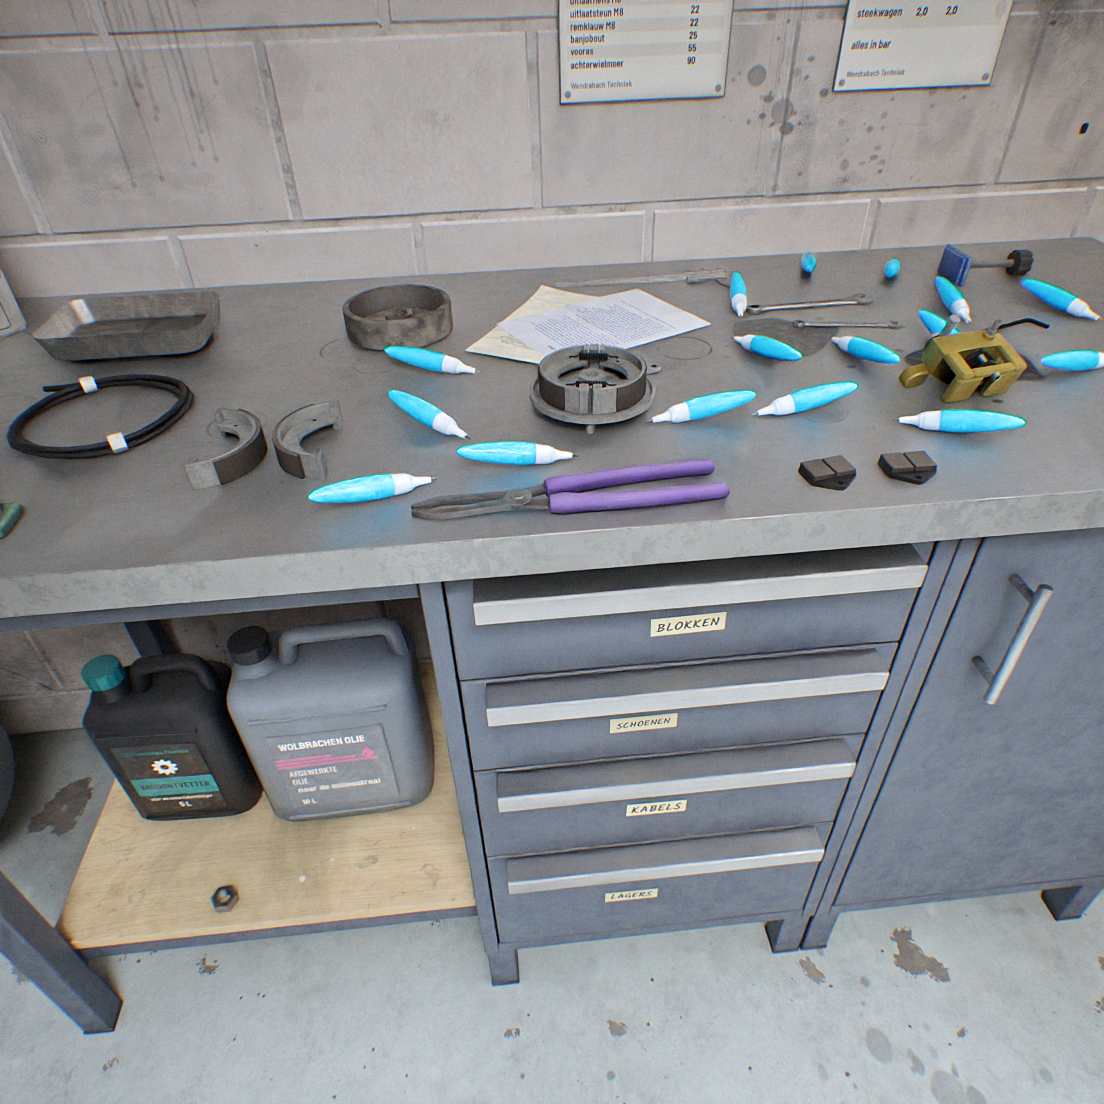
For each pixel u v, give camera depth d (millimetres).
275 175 973
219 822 1188
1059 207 1099
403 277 1059
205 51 887
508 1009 1135
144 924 1066
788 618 719
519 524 602
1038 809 986
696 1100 1040
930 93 990
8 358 876
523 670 728
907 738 859
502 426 725
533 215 1040
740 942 1202
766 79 961
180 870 1128
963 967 1165
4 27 855
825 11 927
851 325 884
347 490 605
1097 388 755
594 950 1198
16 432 715
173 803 1159
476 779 827
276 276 1051
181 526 611
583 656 724
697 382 787
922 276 1013
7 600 580
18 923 937
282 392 792
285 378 818
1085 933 1200
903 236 1102
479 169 992
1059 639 778
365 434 719
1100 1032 1092
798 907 1090
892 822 970
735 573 647
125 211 982
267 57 898
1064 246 1094
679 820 918
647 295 981
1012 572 711
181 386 776
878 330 879
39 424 750
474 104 946
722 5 904
